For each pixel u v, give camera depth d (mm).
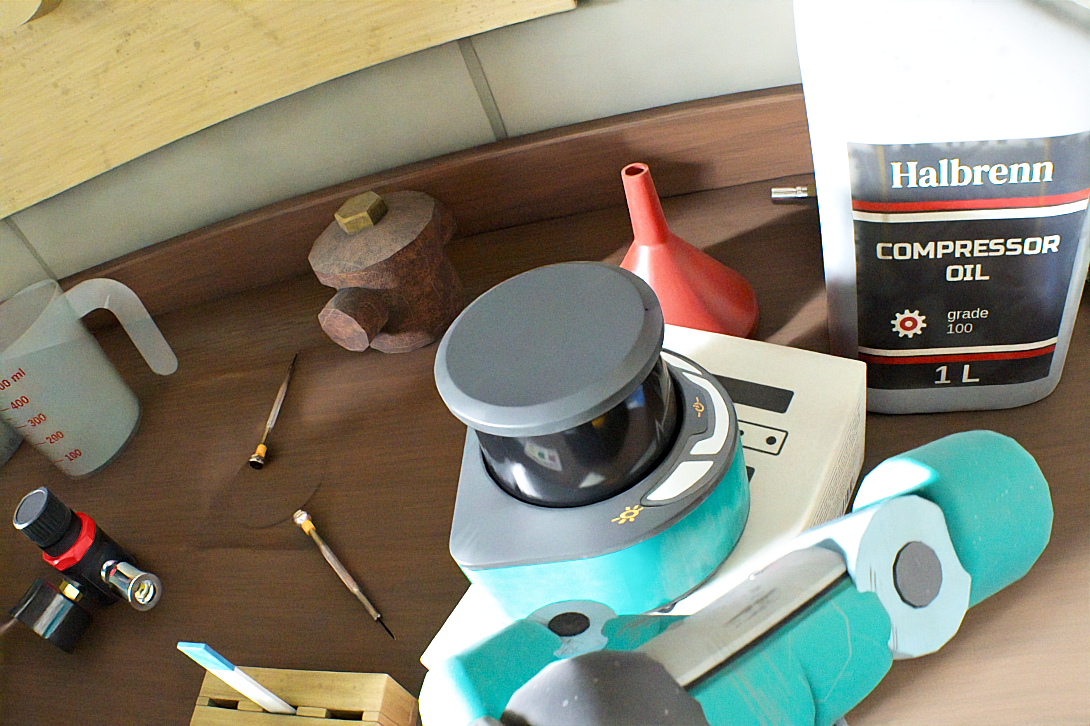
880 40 196
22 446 530
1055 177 206
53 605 334
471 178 484
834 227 257
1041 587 232
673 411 202
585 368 178
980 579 83
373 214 405
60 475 480
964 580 82
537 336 191
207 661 233
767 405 261
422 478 372
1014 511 85
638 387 185
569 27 423
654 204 340
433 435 391
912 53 195
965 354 271
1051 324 250
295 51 424
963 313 257
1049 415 279
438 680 110
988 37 184
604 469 190
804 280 388
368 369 448
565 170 474
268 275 558
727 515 211
